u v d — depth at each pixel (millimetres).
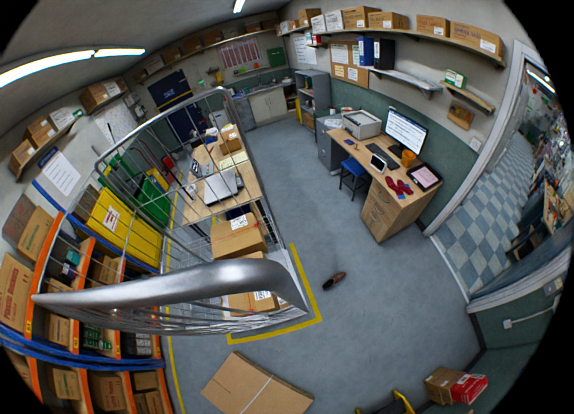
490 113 373
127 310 1309
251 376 964
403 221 1358
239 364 1054
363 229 1760
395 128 1322
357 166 1755
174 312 1562
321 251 1734
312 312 1353
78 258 873
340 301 1352
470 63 333
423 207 1327
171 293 82
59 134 852
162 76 2734
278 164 2831
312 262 1681
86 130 1432
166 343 1298
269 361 1112
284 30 2169
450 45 394
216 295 86
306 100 3040
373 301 1252
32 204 441
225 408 732
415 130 1090
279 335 1271
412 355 759
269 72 3431
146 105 3061
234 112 619
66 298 82
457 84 482
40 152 608
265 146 3298
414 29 575
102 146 1794
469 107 533
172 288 83
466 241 1166
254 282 91
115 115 2141
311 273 1608
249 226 948
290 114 3950
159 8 748
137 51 1447
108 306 84
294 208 2182
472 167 689
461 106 595
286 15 2122
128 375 622
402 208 1049
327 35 1571
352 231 1784
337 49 1633
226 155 1776
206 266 91
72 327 445
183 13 1146
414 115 1130
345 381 829
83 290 90
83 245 1007
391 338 961
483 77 295
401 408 355
